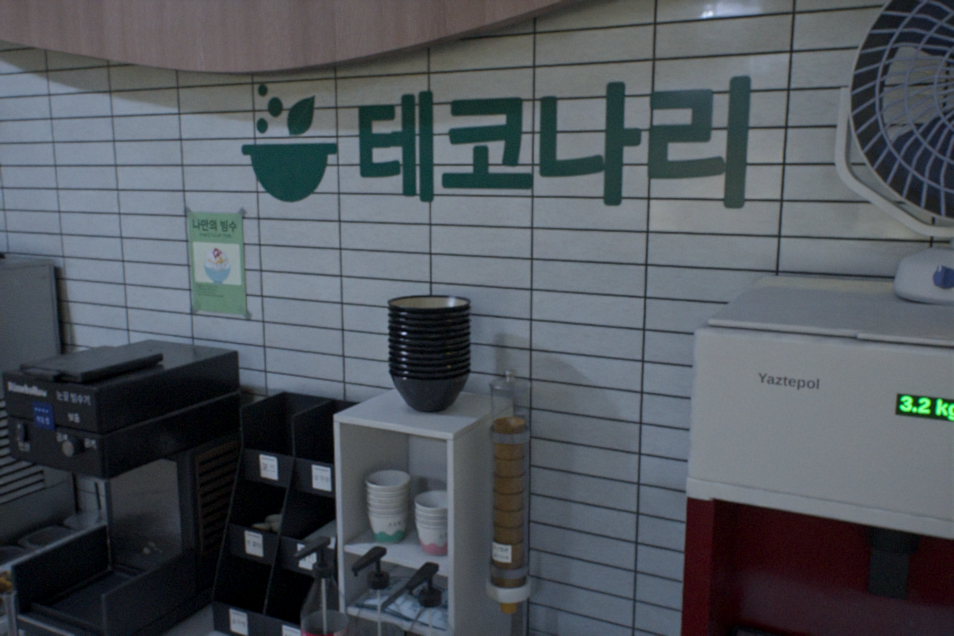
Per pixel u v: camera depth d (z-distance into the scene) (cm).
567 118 145.8
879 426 82.3
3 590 180.5
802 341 84.4
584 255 148.4
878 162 101.8
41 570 168.4
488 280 157.8
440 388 143.7
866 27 123.1
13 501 205.2
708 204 137.3
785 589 105.9
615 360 148.9
